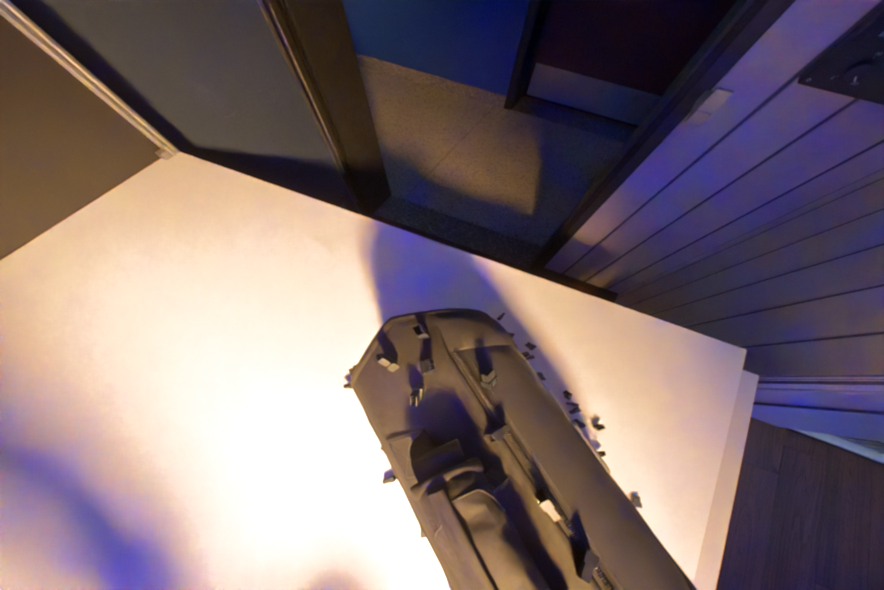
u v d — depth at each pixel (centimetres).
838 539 111.8
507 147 191.9
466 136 194.5
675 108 61.7
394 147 187.5
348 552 38.5
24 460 41.1
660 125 65.8
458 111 204.6
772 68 51.2
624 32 160.5
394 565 38.2
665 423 46.8
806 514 114.7
